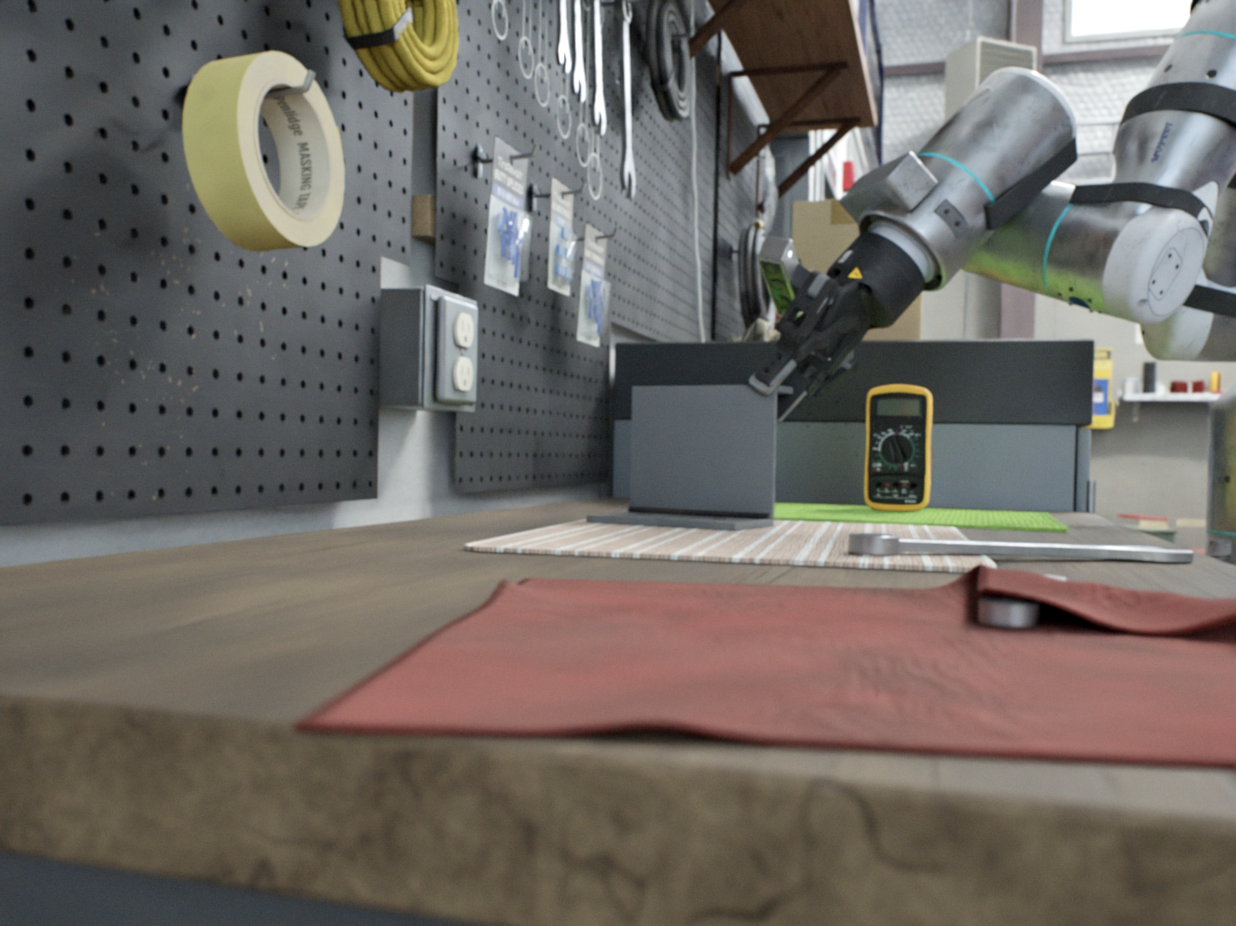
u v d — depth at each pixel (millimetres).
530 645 354
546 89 1282
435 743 241
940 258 931
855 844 215
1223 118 915
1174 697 296
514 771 235
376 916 278
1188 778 223
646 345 1546
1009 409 1411
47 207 577
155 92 653
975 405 1422
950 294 7163
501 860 236
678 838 225
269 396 772
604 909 230
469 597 473
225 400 725
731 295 2416
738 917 222
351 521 930
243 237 656
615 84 1543
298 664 321
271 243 663
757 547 718
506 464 1194
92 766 266
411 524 916
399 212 947
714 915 223
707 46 2113
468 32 1072
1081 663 343
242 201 630
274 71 648
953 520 1086
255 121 627
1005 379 1411
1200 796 211
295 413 803
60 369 589
